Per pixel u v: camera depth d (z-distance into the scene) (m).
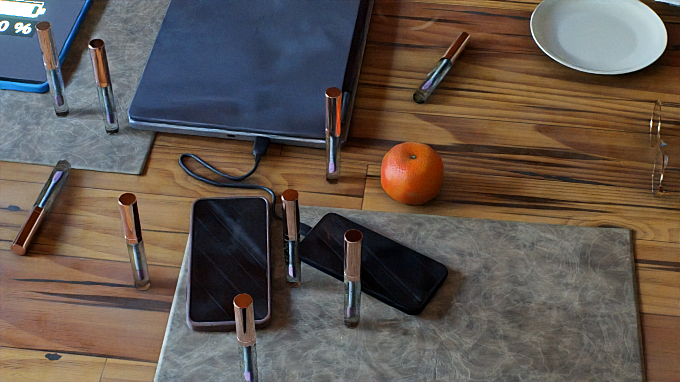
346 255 1.022
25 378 1.055
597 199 1.207
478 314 1.105
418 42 1.376
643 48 1.358
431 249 1.159
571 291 1.124
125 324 1.096
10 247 1.146
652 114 1.294
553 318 1.102
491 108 1.299
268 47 1.336
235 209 1.179
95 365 1.065
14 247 1.144
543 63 1.351
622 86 1.325
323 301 1.114
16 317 1.101
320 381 1.053
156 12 1.408
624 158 1.248
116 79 1.326
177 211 1.193
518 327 1.095
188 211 1.193
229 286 1.113
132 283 1.129
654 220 1.188
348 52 1.331
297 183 1.220
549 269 1.142
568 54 1.351
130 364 1.066
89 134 1.266
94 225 1.179
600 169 1.236
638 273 1.141
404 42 1.375
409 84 1.326
